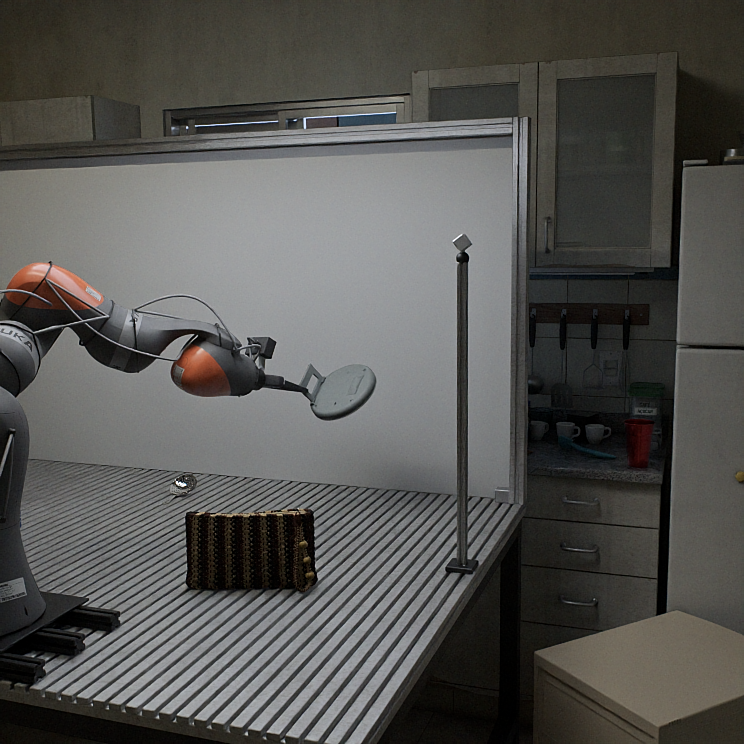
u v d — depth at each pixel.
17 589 1.639
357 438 2.653
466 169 2.435
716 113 2.895
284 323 2.679
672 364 3.044
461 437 1.957
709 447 2.366
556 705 2.163
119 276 2.846
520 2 3.042
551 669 2.159
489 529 2.270
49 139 3.360
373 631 1.689
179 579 1.960
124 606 1.819
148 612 1.788
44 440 3.035
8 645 1.566
